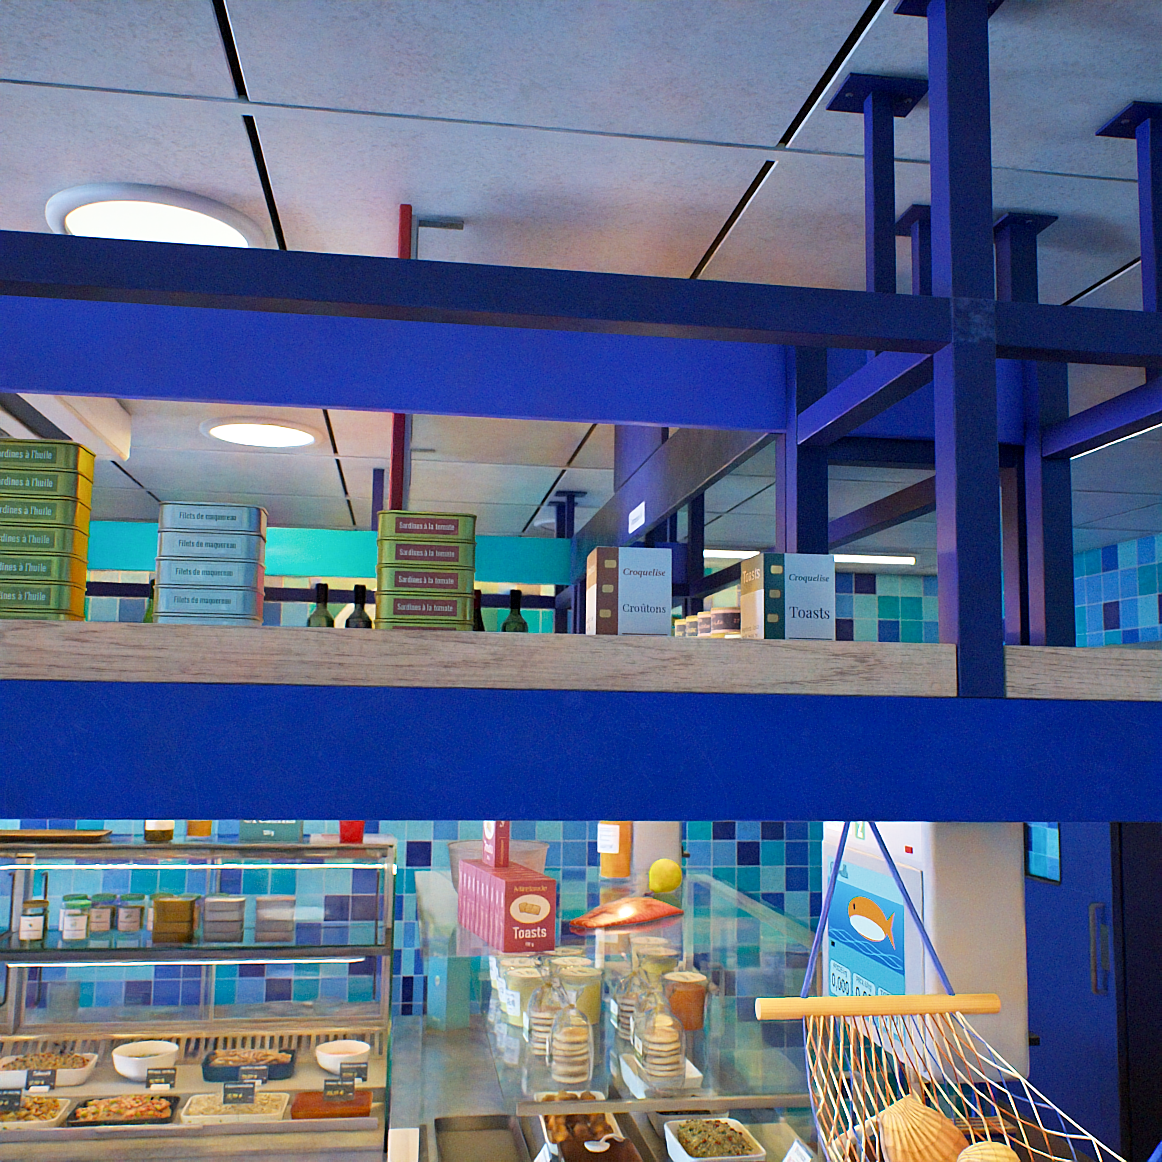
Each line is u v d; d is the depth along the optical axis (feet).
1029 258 5.036
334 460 10.163
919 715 3.136
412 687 2.953
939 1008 4.346
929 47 3.484
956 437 3.243
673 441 6.514
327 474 10.774
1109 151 4.439
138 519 13.502
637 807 2.998
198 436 9.355
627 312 3.145
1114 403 4.244
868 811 3.087
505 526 13.647
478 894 6.518
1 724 2.796
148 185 4.852
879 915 5.104
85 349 4.343
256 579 3.953
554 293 3.121
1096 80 3.951
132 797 2.822
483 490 11.442
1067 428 4.544
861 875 5.316
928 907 4.689
